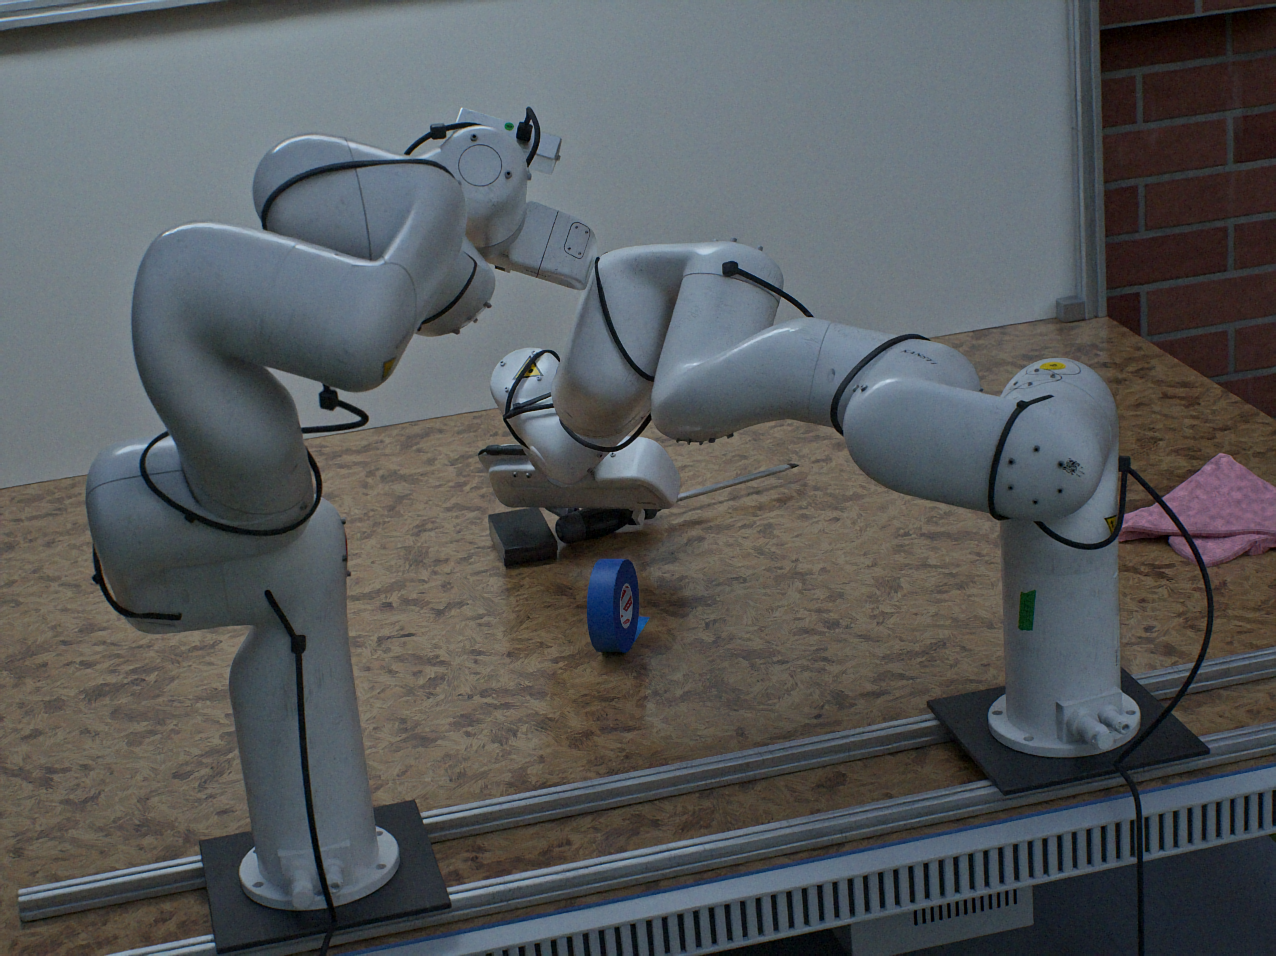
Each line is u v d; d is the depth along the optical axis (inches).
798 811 77.79
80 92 109.60
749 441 111.34
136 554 65.89
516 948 72.07
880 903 74.77
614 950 72.90
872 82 118.47
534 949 72.27
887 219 120.95
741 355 76.53
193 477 64.04
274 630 70.31
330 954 72.07
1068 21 119.88
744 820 77.56
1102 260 123.19
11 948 74.03
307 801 67.32
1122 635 88.03
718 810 78.34
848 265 121.24
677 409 77.86
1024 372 75.65
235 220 113.17
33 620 98.78
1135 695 81.06
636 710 85.85
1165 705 82.45
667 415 78.35
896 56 118.33
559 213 80.25
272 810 72.25
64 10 107.40
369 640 93.80
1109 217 128.60
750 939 73.92
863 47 117.79
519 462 99.16
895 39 118.04
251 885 73.50
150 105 110.54
